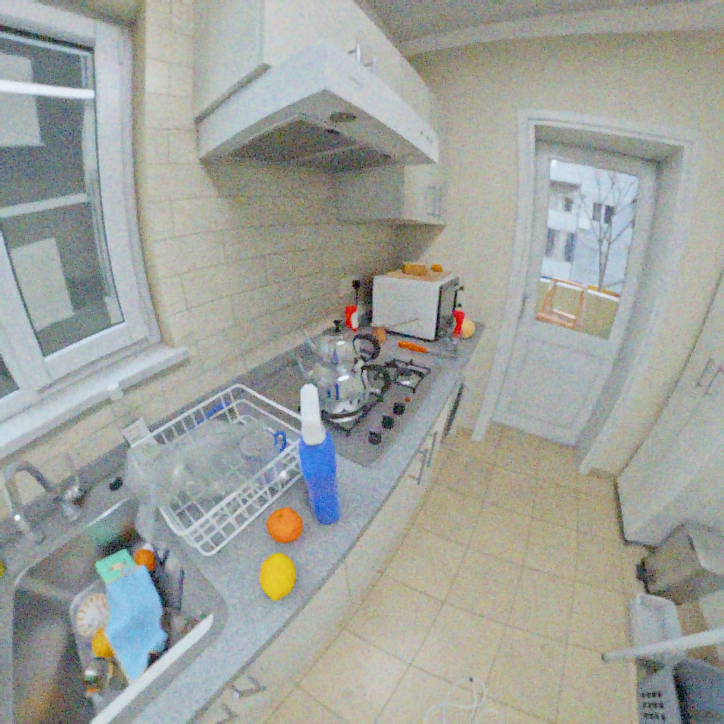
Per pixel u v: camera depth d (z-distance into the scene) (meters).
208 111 0.406
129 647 0.215
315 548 0.407
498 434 1.856
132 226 0.513
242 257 0.741
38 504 0.300
